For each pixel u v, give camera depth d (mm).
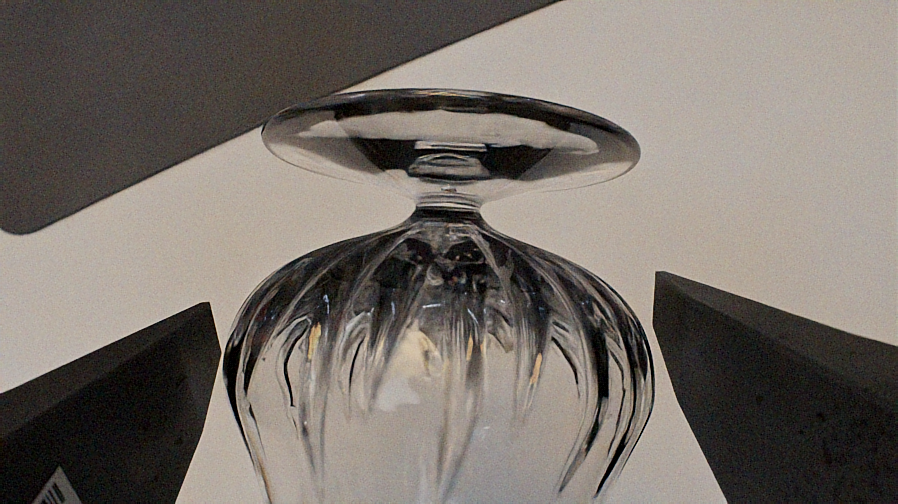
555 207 353
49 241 349
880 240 345
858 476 60
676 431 313
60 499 68
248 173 361
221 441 314
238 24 391
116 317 335
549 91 377
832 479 65
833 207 352
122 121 369
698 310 91
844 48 388
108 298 338
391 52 382
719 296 92
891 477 56
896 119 371
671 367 103
